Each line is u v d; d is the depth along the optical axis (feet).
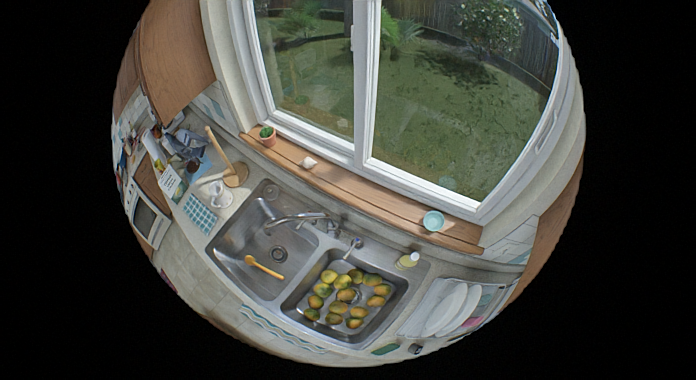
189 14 1.467
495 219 1.590
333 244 2.451
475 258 1.821
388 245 2.422
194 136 2.830
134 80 2.844
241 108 2.640
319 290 2.248
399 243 2.394
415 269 2.133
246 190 2.984
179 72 1.744
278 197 2.921
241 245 2.784
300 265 2.724
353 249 2.399
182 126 4.037
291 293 1.928
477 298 1.044
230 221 2.578
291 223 2.866
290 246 2.949
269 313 1.612
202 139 2.859
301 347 2.386
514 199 1.350
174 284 2.414
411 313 1.644
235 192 2.944
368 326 1.828
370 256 2.322
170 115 1.811
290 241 3.012
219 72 2.197
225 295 3.452
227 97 2.500
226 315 2.719
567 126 0.632
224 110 2.824
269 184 3.069
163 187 2.256
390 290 2.236
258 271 2.559
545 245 0.518
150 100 1.468
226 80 2.241
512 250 1.361
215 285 3.621
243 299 1.696
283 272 2.608
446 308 1.175
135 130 3.924
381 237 2.509
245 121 2.790
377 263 2.247
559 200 0.650
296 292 2.054
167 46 1.394
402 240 2.277
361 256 2.327
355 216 2.457
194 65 1.923
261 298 1.789
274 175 3.143
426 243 2.101
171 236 4.381
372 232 2.566
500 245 1.428
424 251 2.217
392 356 0.900
